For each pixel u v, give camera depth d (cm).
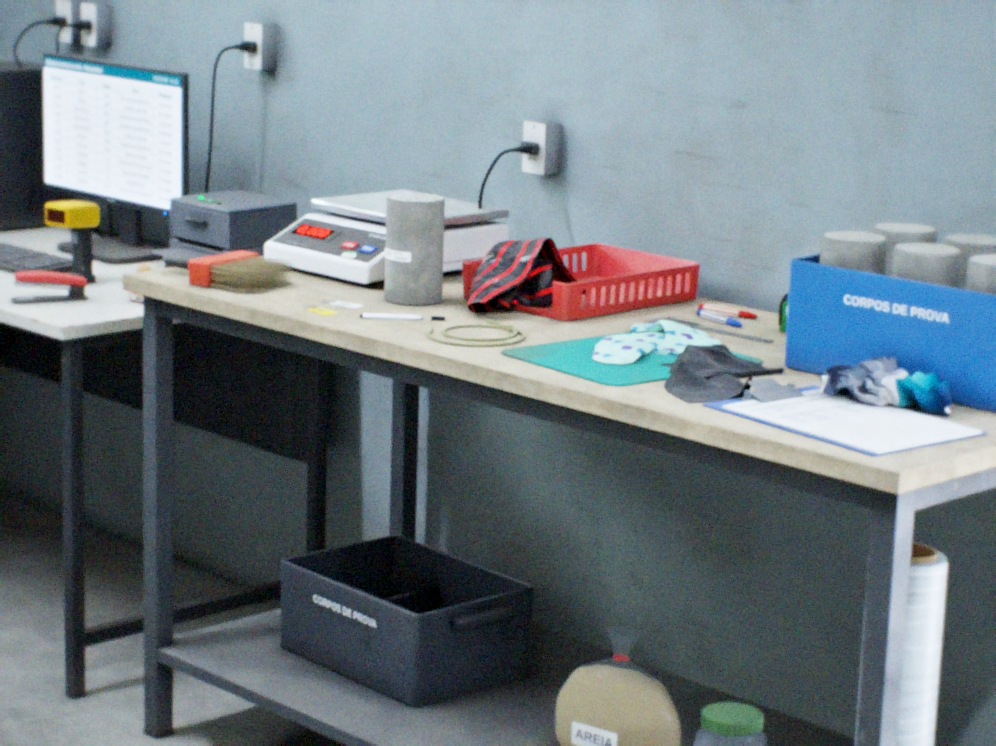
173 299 404.3
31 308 446.1
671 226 416.5
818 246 393.4
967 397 333.0
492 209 426.1
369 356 373.6
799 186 394.5
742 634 417.6
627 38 418.0
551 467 446.9
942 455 306.3
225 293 399.4
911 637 329.6
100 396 539.4
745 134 401.4
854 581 397.6
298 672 418.2
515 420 452.4
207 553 531.4
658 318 388.0
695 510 421.7
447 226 422.3
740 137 402.3
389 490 482.4
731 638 419.6
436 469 470.9
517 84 439.5
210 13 503.7
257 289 403.8
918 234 356.4
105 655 475.5
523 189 442.2
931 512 384.0
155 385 416.8
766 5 394.4
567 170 433.2
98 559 538.2
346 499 492.8
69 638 448.6
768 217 400.3
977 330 330.3
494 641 412.2
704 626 423.9
